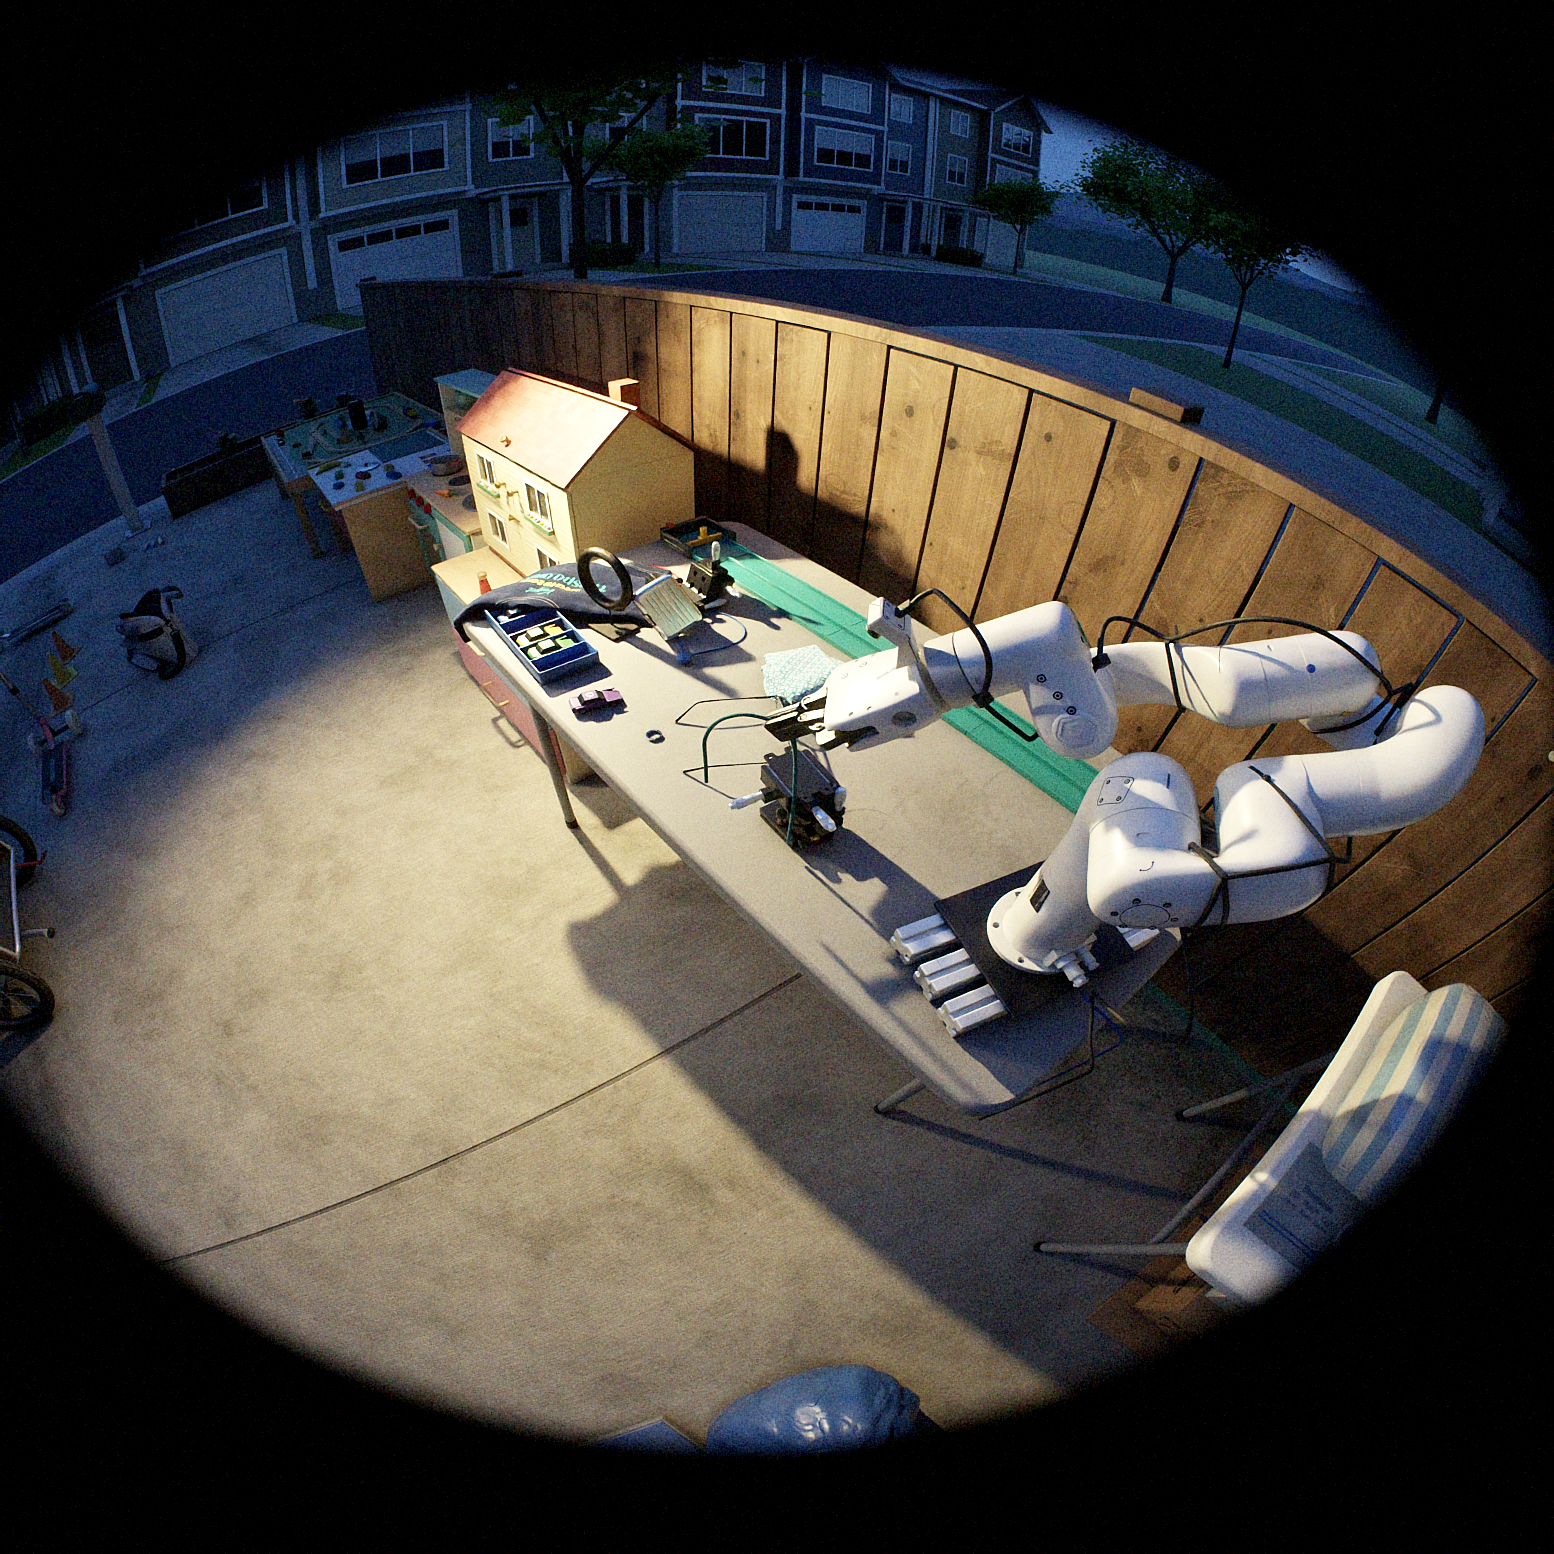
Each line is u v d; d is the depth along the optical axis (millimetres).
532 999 1469
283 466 2614
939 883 868
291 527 3043
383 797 1856
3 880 1327
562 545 1434
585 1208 1131
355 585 2610
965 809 950
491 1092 1305
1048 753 1019
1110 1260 984
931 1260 1040
